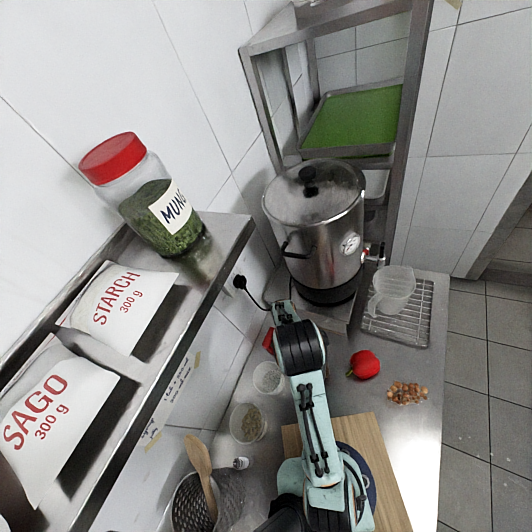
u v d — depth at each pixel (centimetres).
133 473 53.0
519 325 137.8
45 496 22.3
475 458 113.8
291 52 83.2
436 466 59.8
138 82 40.6
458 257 149.4
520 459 109.4
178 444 64.6
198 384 67.9
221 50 55.4
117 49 37.1
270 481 67.9
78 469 22.8
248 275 82.3
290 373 32.1
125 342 27.6
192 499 64.7
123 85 38.7
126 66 38.6
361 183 52.9
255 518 64.5
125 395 25.8
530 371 125.3
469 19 74.0
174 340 27.9
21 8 27.9
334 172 56.2
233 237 35.0
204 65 51.9
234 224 36.7
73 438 23.0
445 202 124.1
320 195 52.8
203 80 52.3
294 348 31.3
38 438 22.2
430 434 63.4
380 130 74.6
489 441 115.7
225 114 59.9
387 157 70.9
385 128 74.4
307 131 87.1
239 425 75.8
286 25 58.2
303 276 69.0
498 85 82.9
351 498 38.1
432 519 55.2
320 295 74.6
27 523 21.5
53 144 32.3
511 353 131.7
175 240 34.6
